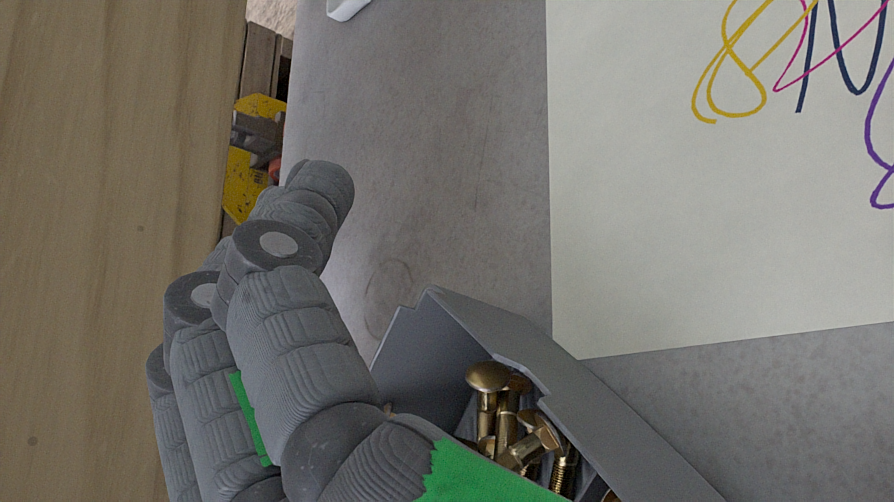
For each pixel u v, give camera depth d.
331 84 0.639
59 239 0.526
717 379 0.299
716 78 0.330
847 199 0.274
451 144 0.480
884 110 0.270
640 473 0.260
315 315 0.094
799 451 0.268
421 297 0.361
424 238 0.481
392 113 0.547
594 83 0.389
